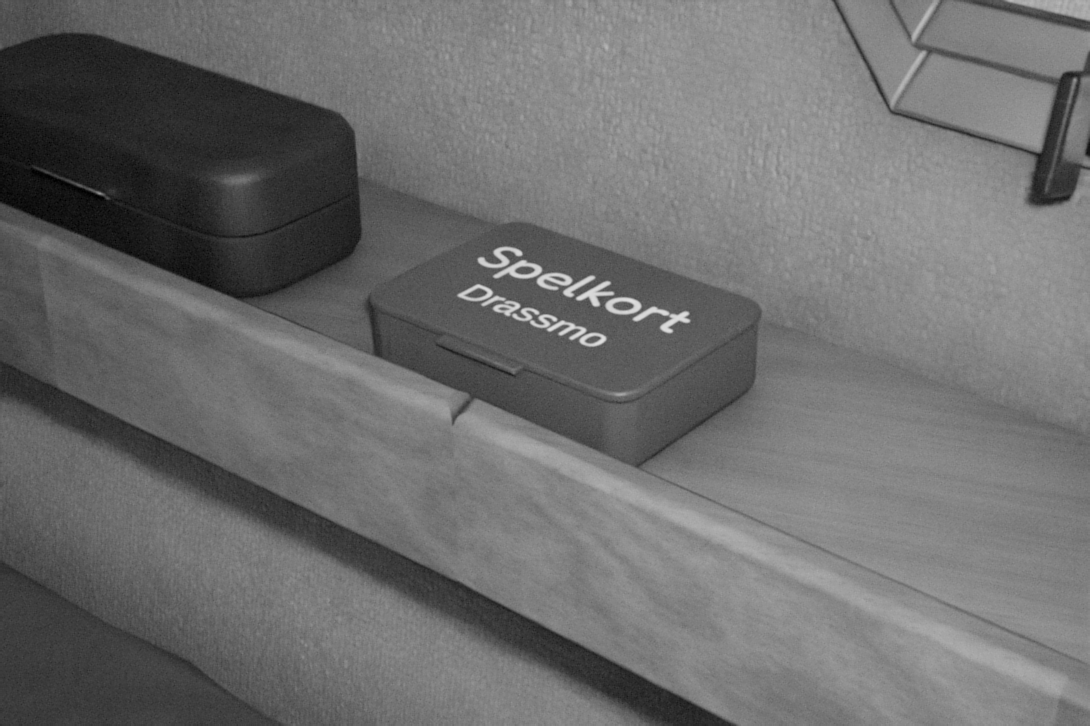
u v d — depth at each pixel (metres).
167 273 0.594
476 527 0.530
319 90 0.760
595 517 0.495
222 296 0.580
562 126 0.690
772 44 0.634
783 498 0.544
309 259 0.661
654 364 0.554
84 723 0.727
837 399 0.592
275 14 0.769
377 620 0.780
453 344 0.570
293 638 0.812
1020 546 0.522
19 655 0.766
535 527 0.513
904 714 0.449
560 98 0.689
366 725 0.791
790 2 0.627
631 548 0.491
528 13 0.692
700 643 0.487
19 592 0.807
